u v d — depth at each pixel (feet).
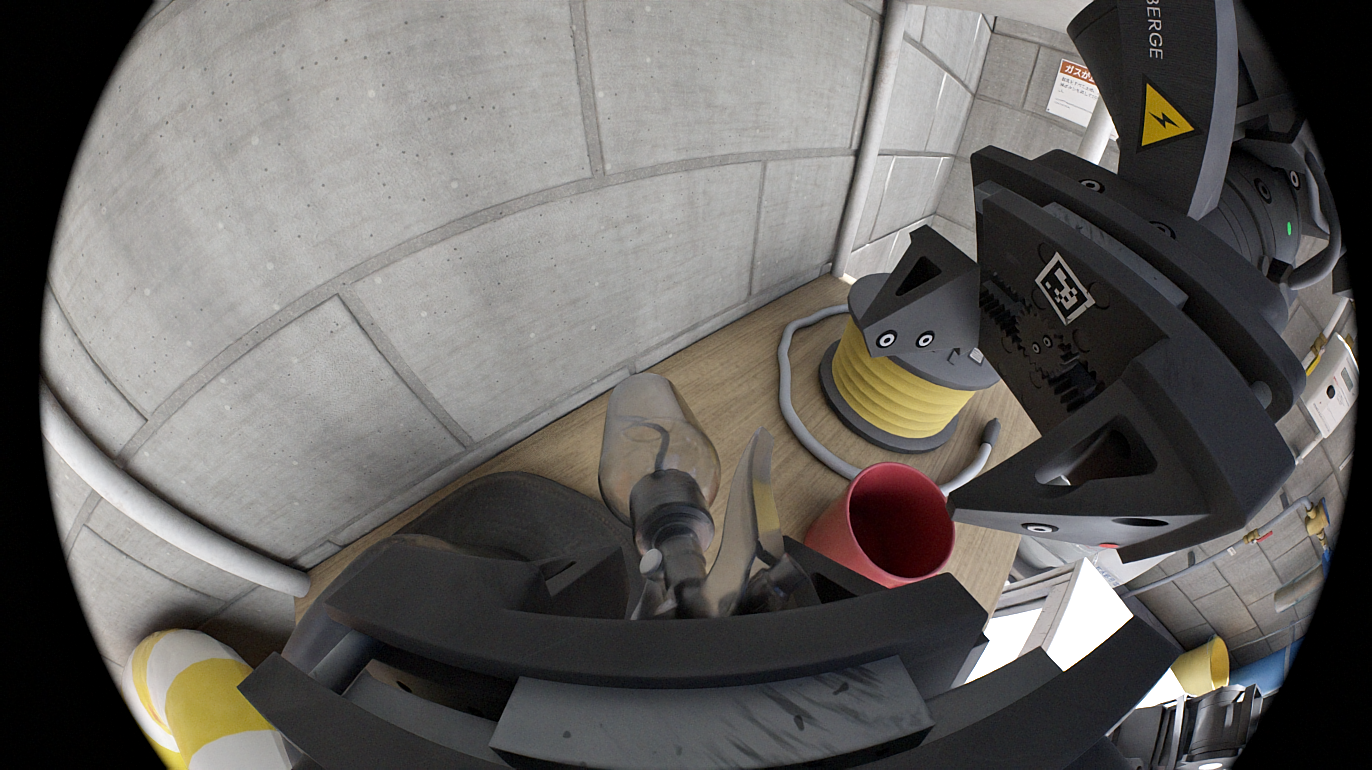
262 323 0.350
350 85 0.274
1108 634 0.564
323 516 0.607
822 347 1.376
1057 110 1.433
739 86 0.774
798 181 1.209
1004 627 2.164
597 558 0.217
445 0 0.284
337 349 0.495
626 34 0.519
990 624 2.226
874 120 1.161
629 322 1.092
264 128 0.201
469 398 0.823
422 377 0.688
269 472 0.443
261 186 0.246
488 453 0.980
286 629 0.571
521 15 0.382
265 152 0.224
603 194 0.757
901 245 2.634
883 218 2.005
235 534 0.378
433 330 0.652
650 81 0.629
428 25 0.297
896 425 1.004
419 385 0.705
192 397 0.246
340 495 0.633
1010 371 0.283
